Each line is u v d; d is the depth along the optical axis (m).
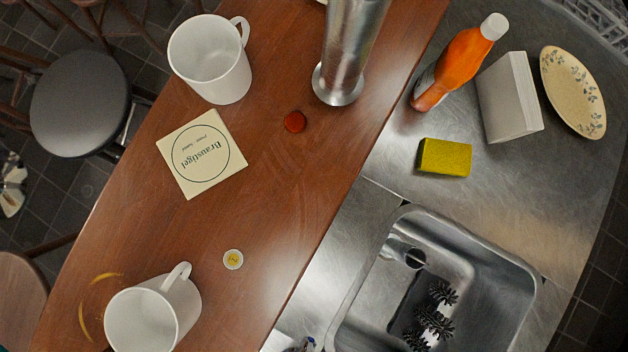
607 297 1.448
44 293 0.730
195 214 0.400
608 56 0.643
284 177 0.405
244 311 0.387
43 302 0.727
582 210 0.602
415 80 0.629
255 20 0.429
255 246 0.396
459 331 0.746
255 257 0.394
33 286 0.732
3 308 0.725
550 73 0.626
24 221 1.475
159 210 0.400
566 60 0.623
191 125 0.411
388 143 0.615
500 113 0.559
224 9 0.431
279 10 0.431
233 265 0.391
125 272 0.391
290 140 0.411
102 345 0.379
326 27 0.260
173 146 0.407
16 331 0.718
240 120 0.413
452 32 0.642
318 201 0.402
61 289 0.387
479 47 0.399
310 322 0.577
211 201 0.402
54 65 0.798
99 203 0.400
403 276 0.820
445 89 0.500
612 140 0.619
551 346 1.421
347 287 0.584
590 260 1.470
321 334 0.574
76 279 0.389
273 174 0.406
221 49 0.412
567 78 0.626
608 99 0.630
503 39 0.642
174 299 0.321
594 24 0.652
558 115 0.624
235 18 0.357
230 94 0.384
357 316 0.807
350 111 0.416
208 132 0.410
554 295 0.583
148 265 0.392
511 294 0.649
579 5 0.657
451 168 0.571
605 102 0.629
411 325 0.785
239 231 0.398
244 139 0.411
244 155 0.408
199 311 0.376
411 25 0.430
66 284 0.388
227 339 0.383
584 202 0.604
